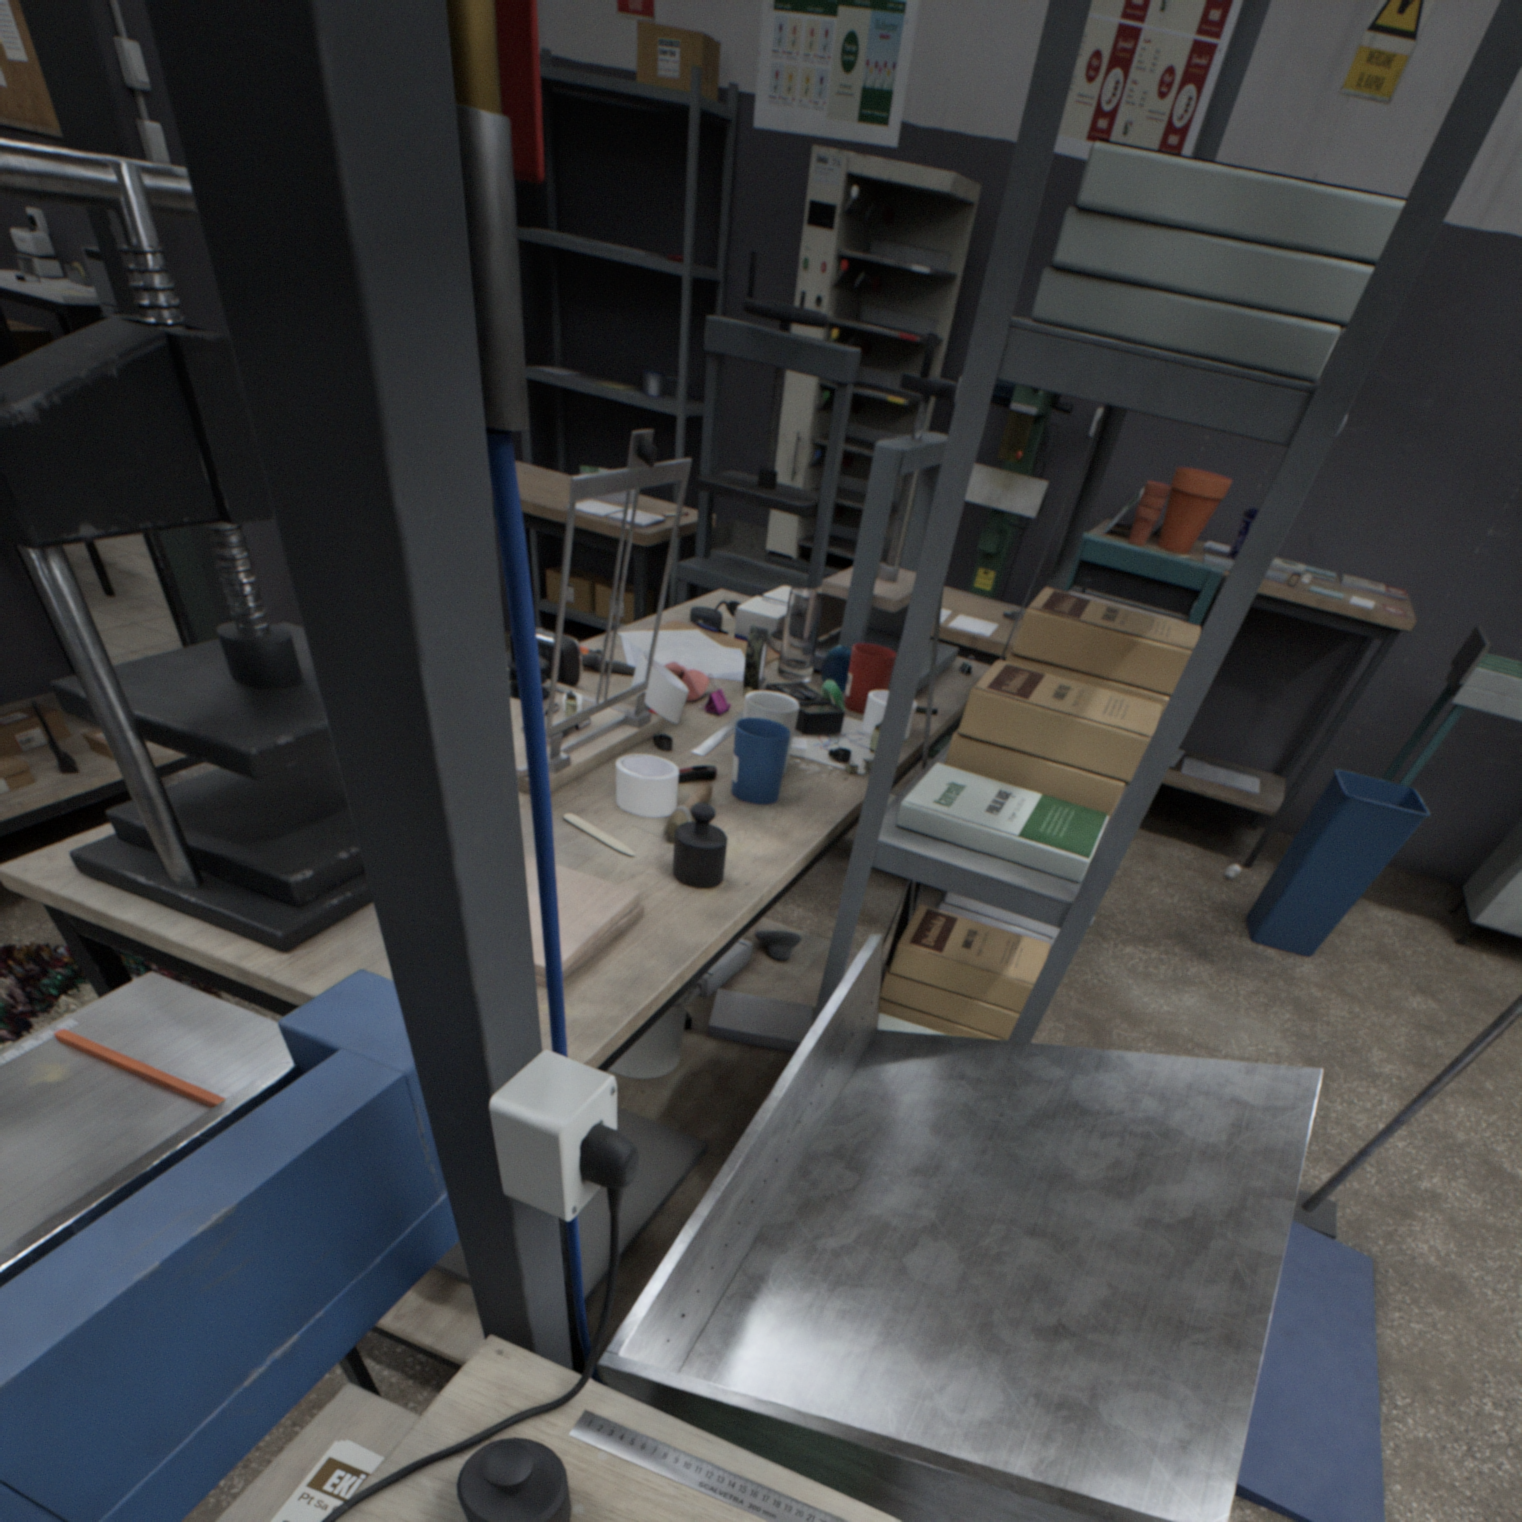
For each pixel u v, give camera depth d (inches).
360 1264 23.46
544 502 102.99
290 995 31.66
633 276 140.33
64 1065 25.43
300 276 8.30
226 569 29.18
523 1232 20.84
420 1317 55.78
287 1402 23.13
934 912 58.81
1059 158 114.91
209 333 25.01
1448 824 149.65
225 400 25.92
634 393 143.15
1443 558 127.24
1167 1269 31.38
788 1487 22.28
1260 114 106.45
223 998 89.01
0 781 88.67
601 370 150.90
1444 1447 73.32
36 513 23.29
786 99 120.55
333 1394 62.52
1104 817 43.25
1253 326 26.62
